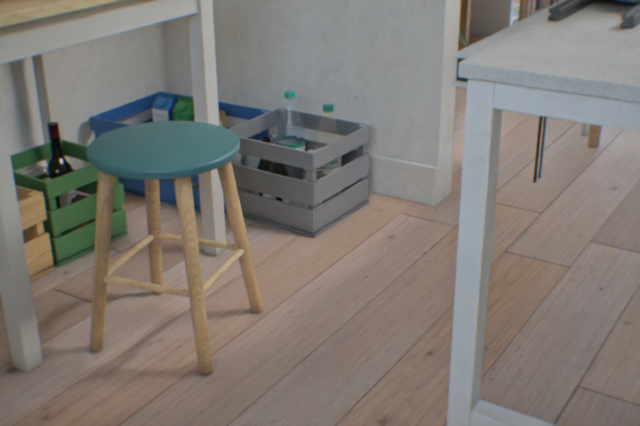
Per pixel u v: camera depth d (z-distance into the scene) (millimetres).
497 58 1185
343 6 2608
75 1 1727
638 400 1760
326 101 2759
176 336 1997
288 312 2091
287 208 2486
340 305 2119
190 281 1796
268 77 2848
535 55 1198
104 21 1857
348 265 2312
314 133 2827
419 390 1798
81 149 2481
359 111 2706
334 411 1736
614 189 2775
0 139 1680
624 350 1927
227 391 1800
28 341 1849
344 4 2604
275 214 2519
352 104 2711
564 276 2245
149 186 2001
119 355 1927
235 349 1945
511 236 2465
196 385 1821
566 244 2415
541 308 2098
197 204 2637
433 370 1863
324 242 2440
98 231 1841
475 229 1253
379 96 2650
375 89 2649
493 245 2414
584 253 2364
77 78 2727
